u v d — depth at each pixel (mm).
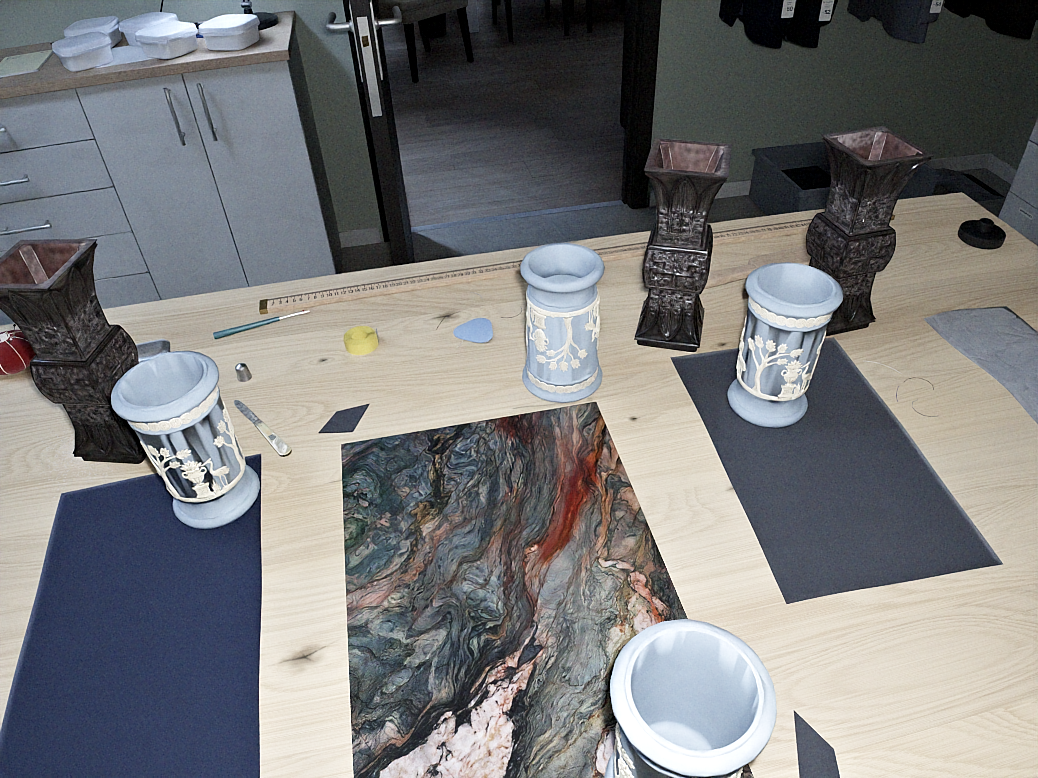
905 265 1058
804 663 603
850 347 918
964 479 746
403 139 3763
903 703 572
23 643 638
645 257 851
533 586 667
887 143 836
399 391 885
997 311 963
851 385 861
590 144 3626
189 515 729
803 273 764
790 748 551
